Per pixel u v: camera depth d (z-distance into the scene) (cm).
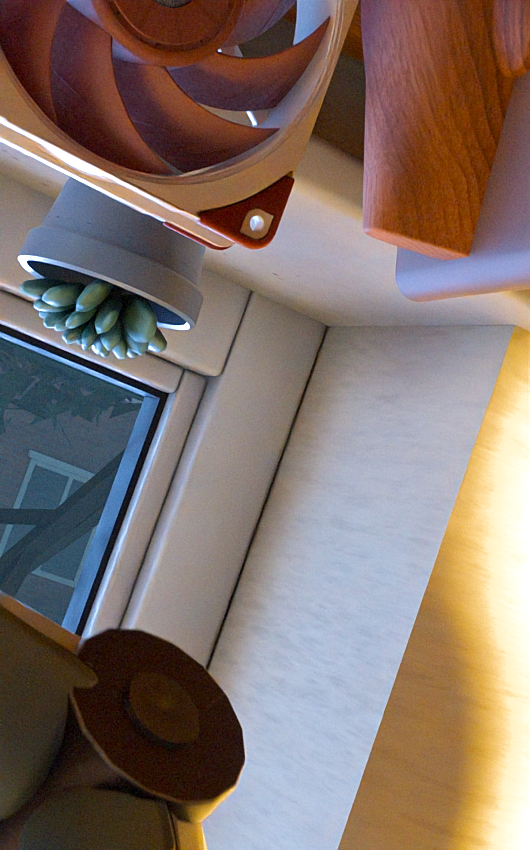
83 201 58.7
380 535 70.5
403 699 65.5
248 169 42.2
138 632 10.2
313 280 72.6
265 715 74.0
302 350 82.3
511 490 67.3
